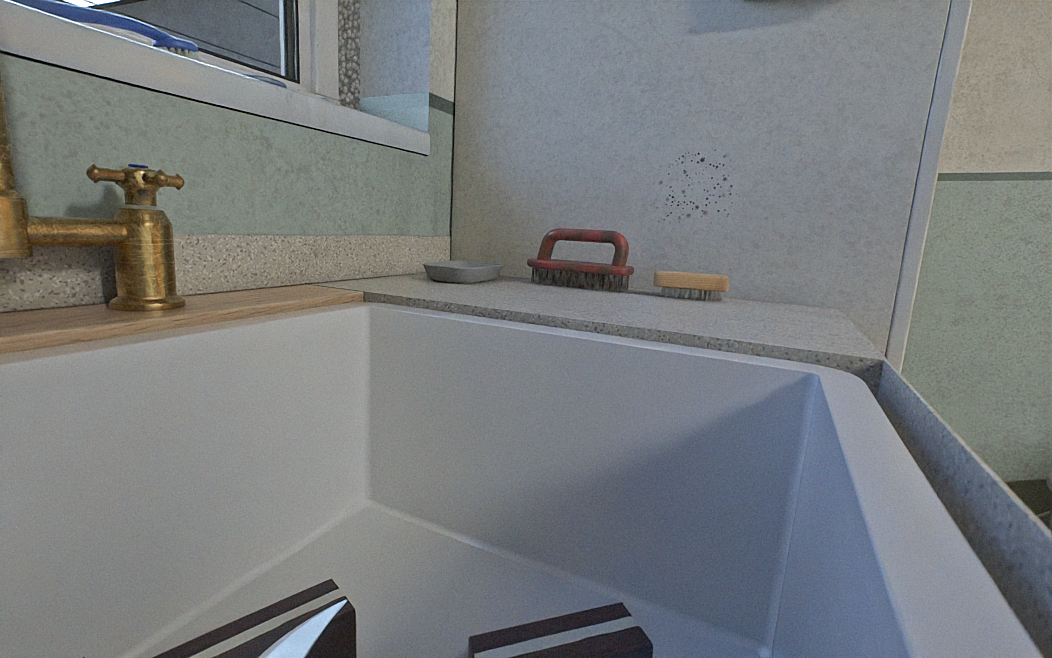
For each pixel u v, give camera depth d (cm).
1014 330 142.7
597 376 44.9
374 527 54.7
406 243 80.0
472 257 91.6
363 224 73.6
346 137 68.8
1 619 31.1
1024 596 16.2
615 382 44.2
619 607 37.5
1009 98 137.2
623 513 45.3
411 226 83.4
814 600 25.0
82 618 34.8
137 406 36.4
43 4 43.9
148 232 41.6
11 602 31.4
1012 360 143.8
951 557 15.7
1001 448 147.4
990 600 13.9
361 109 89.9
